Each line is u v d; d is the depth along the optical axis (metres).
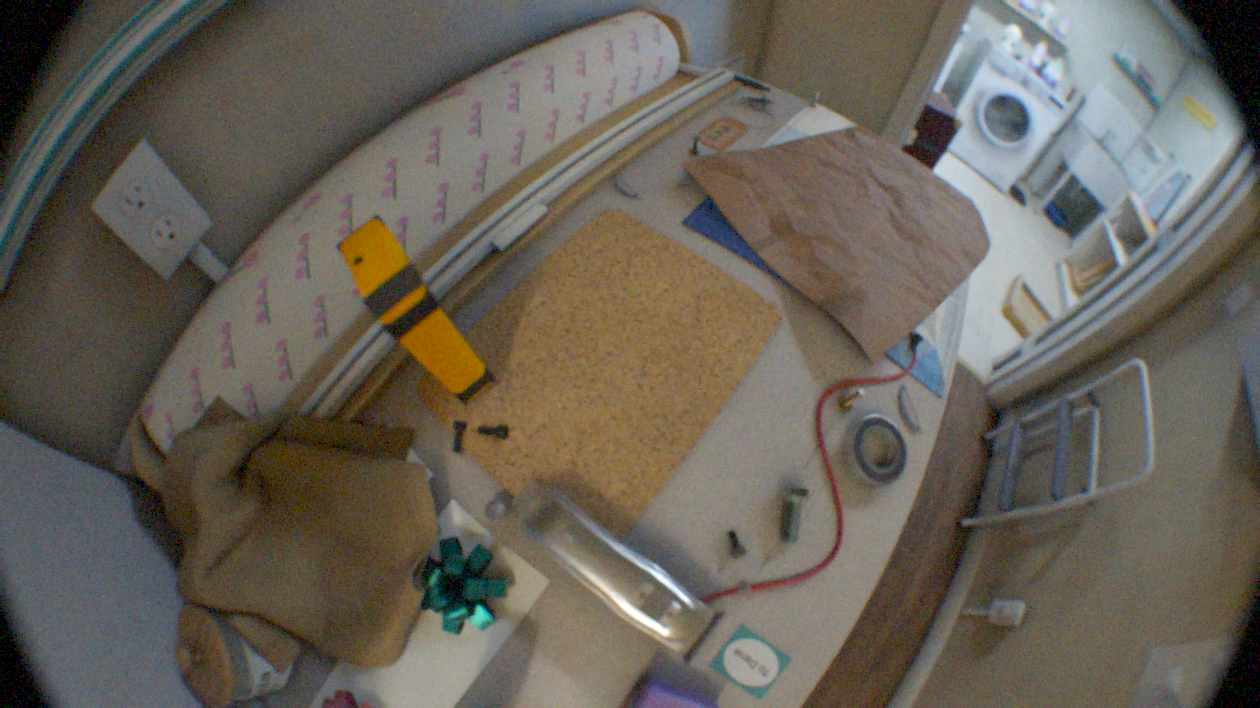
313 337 0.266
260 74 0.172
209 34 0.101
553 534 0.211
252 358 0.224
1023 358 1.065
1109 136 1.039
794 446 0.267
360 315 0.297
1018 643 0.540
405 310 0.164
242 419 0.220
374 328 0.274
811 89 0.919
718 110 0.441
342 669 0.191
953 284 0.330
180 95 0.114
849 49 0.735
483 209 0.343
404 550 0.226
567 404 0.275
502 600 0.224
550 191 0.331
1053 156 1.657
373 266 0.157
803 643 0.212
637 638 0.217
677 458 0.261
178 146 0.141
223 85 0.147
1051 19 0.780
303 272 0.240
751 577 0.232
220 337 0.202
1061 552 0.576
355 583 0.219
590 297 0.311
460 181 0.316
